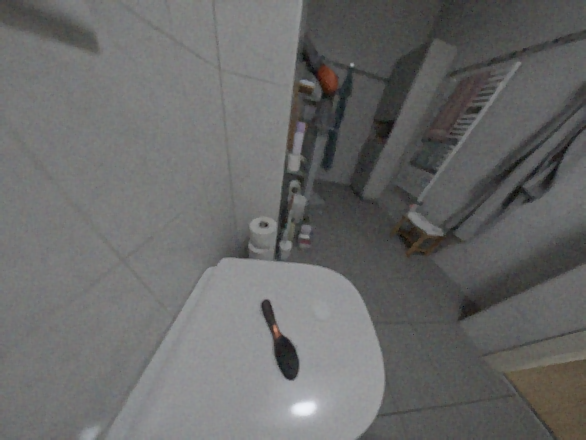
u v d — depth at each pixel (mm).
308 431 231
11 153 115
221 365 272
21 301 128
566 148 698
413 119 1677
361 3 1547
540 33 872
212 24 338
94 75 157
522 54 941
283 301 396
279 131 498
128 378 245
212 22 337
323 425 239
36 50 119
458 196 1228
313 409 251
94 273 182
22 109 117
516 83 956
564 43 783
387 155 1914
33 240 131
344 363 312
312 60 1183
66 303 159
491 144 1052
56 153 138
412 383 613
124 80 185
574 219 701
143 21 196
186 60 280
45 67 124
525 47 930
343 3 1542
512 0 1021
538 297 617
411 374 638
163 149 260
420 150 1575
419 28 1679
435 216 1401
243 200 651
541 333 597
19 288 127
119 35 172
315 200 1929
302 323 361
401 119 1671
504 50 1033
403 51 1785
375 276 1074
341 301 429
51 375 152
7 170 114
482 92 1077
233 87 421
